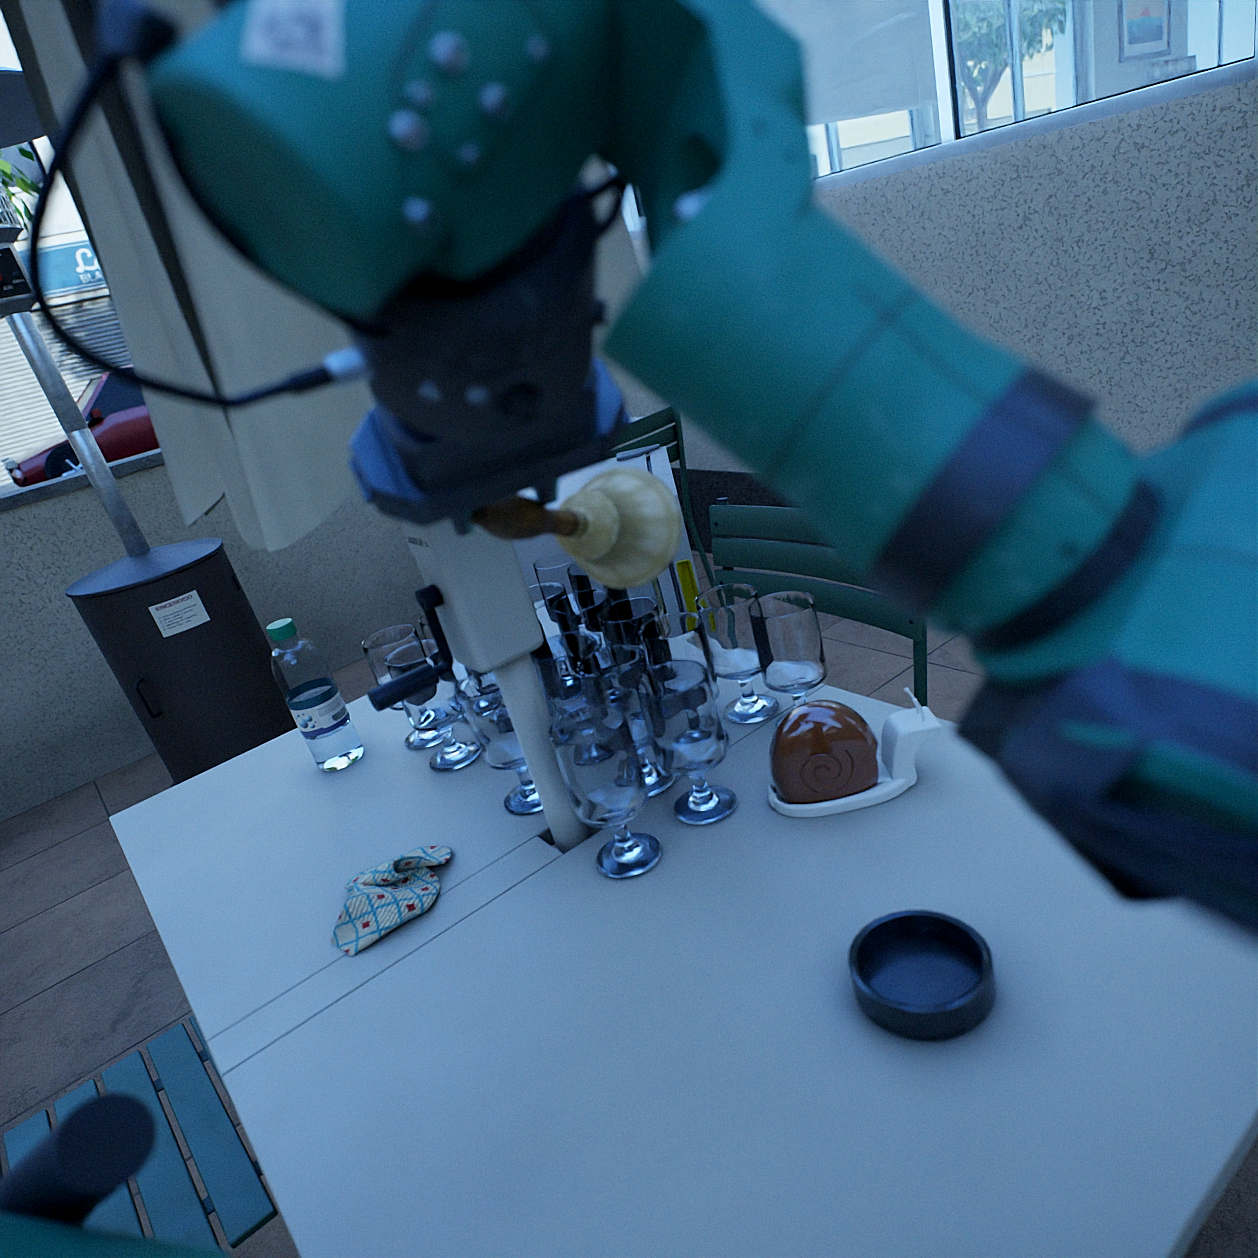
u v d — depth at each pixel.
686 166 0.243
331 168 0.184
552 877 0.877
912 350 0.212
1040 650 0.230
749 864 0.829
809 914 0.753
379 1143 0.641
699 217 0.204
